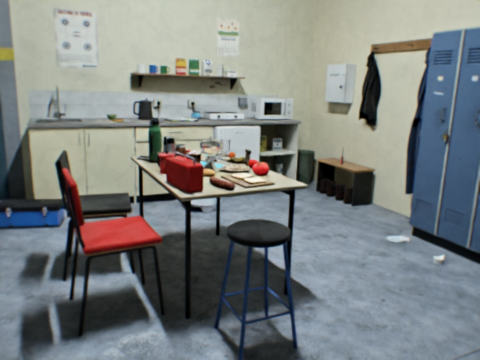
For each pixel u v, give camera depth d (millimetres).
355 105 4854
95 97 4476
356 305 2459
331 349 2037
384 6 4345
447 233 3284
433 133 3346
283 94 5493
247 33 5094
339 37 5043
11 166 4271
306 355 1986
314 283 2719
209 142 2582
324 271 2901
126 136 4148
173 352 1977
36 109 4254
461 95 3097
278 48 5321
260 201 4614
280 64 5381
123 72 4558
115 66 4509
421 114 3817
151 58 4657
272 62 5325
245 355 1972
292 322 2009
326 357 1975
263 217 4054
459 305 2495
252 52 5175
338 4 5022
